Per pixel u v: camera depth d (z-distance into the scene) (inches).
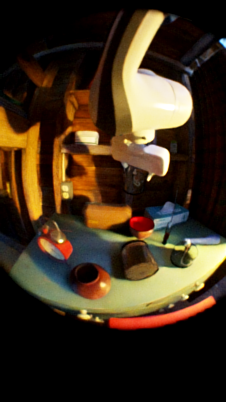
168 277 6.22
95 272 5.59
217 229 13.24
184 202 24.70
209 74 12.25
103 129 4.88
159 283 5.62
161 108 4.36
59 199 17.75
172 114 4.88
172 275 6.38
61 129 16.58
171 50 17.13
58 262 6.65
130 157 12.42
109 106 3.51
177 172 27.85
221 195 13.72
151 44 16.33
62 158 18.54
